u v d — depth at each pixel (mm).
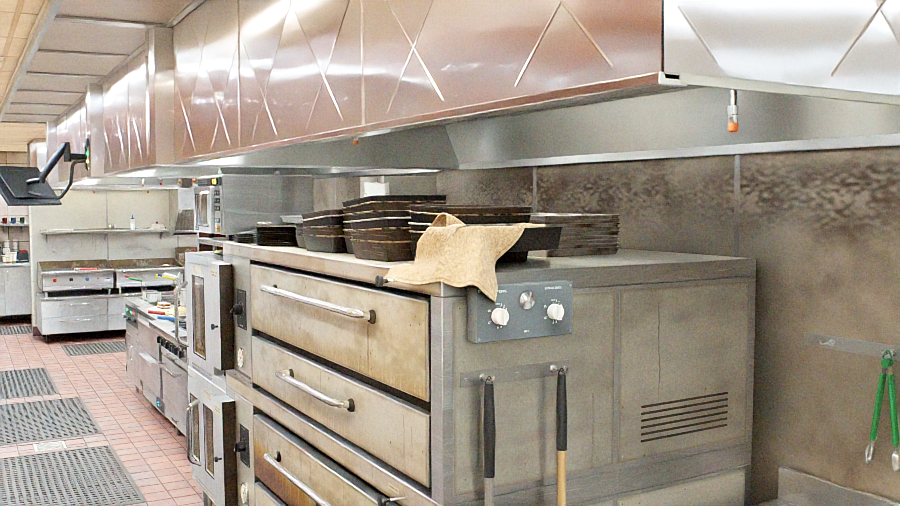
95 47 4133
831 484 2532
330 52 2142
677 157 3048
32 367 9583
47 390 8399
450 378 2174
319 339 2869
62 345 11025
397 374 2370
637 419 2487
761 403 2797
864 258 2457
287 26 2410
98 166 5429
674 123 3001
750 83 1233
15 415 7425
